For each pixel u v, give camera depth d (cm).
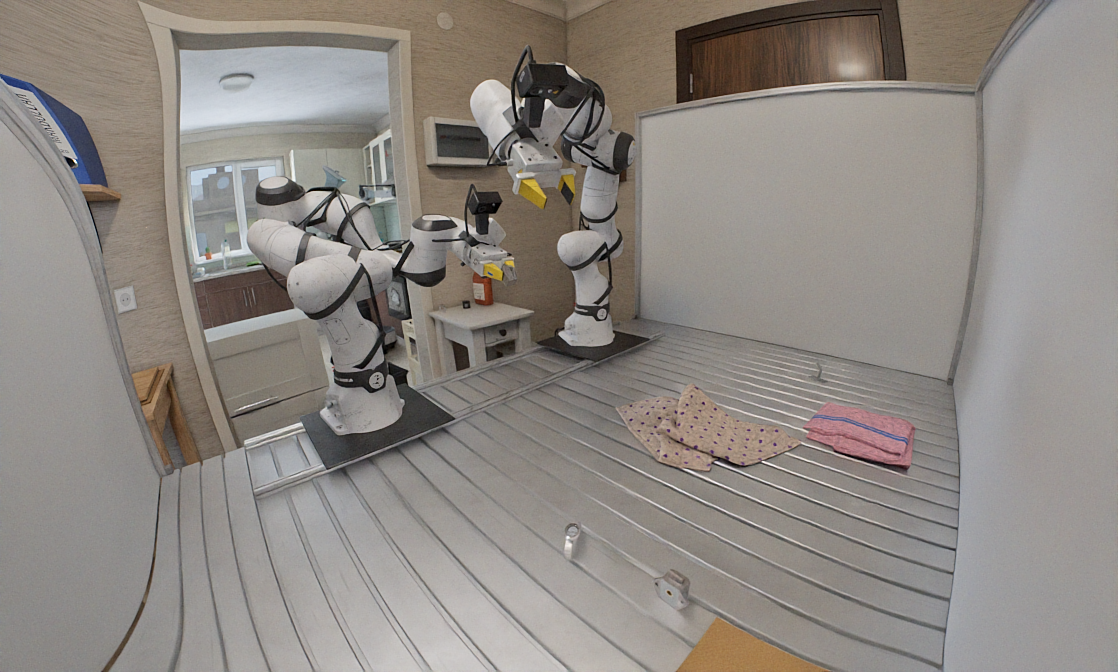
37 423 30.0
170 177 105.6
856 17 116.0
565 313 270.9
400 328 381.5
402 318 362.3
